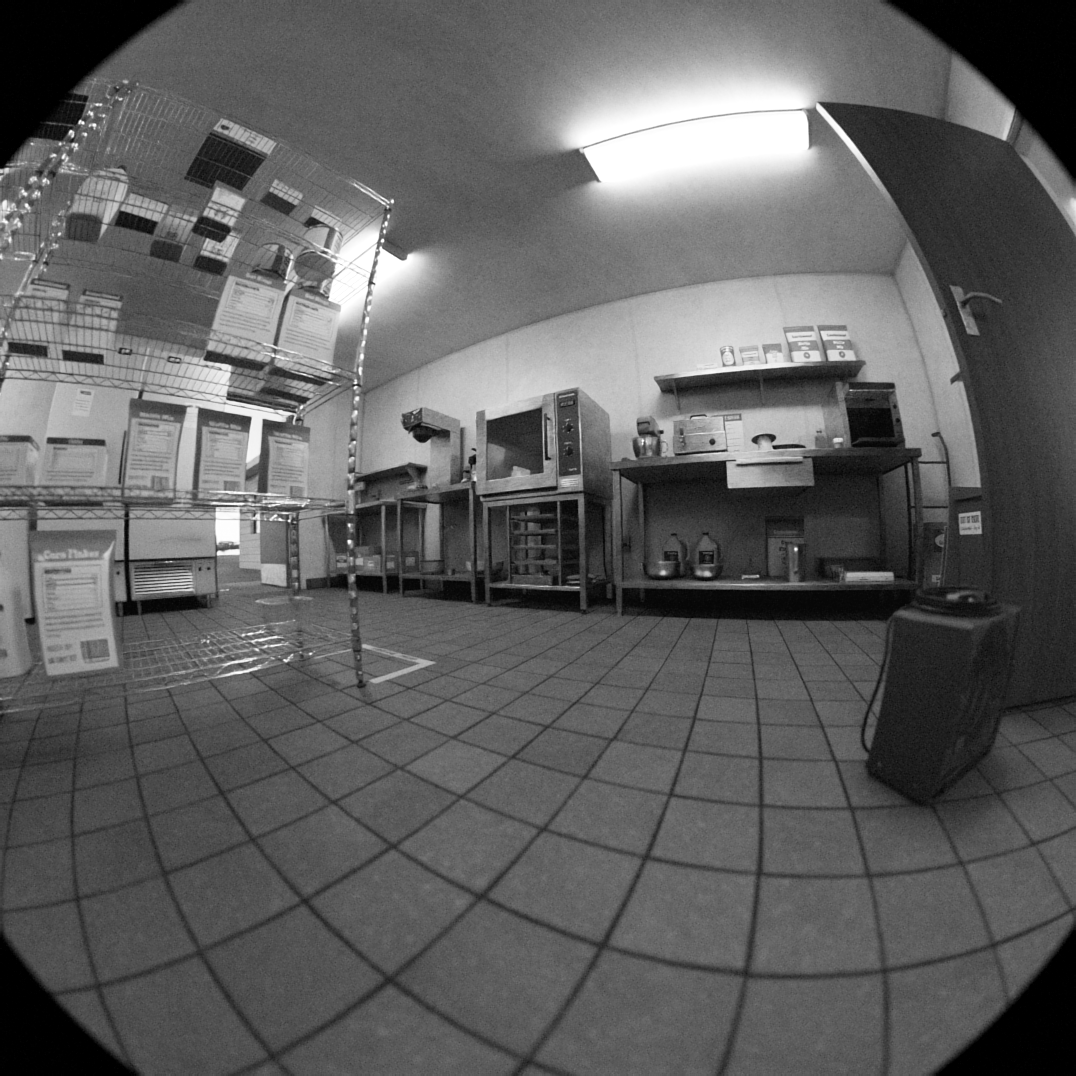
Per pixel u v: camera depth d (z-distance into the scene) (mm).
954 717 287
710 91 709
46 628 339
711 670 1127
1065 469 269
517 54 627
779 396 2153
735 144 962
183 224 536
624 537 2748
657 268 2232
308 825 419
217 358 730
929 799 287
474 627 1940
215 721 674
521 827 473
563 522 3033
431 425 3139
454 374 3589
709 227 1709
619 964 227
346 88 657
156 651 1094
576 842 436
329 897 292
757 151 971
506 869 386
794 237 1578
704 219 1645
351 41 399
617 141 1114
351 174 1223
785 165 1026
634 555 2749
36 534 340
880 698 691
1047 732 223
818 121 642
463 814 502
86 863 137
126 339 1728
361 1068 83
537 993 197
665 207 1603
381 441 4187
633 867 375
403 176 1328
